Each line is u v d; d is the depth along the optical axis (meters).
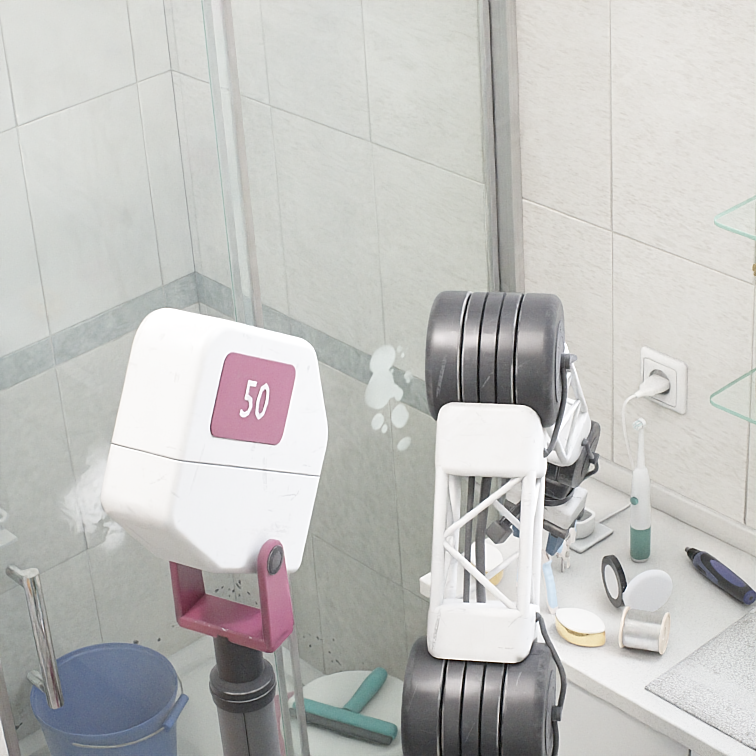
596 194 2.709
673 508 2.823
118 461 1.501
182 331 1.493
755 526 2.723
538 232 2.833
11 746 2.501
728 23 2.404
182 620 1.674
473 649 1.821
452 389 1.830
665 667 2.531
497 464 1.825
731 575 2.649
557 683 2.612
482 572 1.874
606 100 2.621
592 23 2.584
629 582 2.701
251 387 1.549
